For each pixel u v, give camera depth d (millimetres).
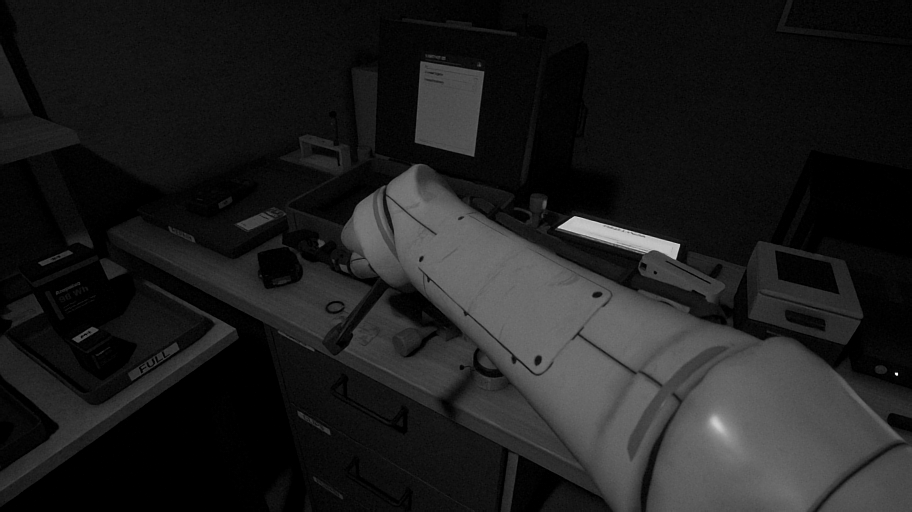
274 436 1675
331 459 1039
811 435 123
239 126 1254
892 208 1456
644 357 167
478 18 2112
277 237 1024
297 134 1428
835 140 1834
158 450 1336
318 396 930
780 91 1850
